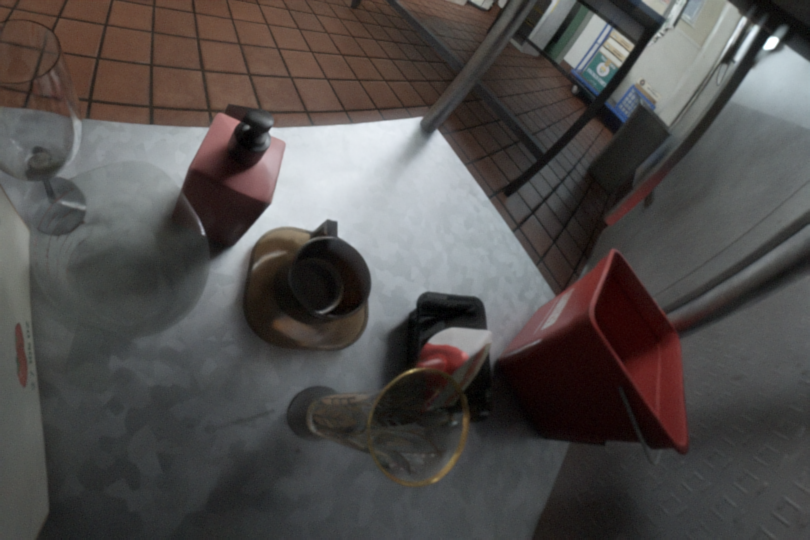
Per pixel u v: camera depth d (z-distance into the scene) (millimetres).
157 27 974
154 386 122
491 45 512
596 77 2138
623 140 1028
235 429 104
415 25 1387
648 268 262
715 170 273
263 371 166
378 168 469
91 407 82
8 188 215
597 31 2480
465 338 188
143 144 351
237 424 109
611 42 2063
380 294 274
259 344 193
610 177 1029
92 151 309
